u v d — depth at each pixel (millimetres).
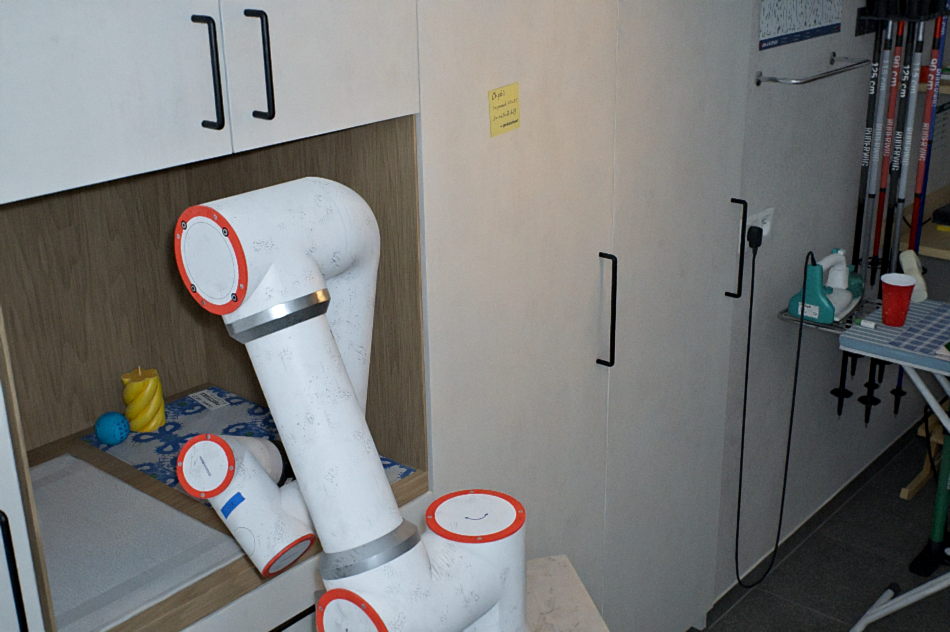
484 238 1895
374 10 1598
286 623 1680
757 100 2561
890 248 3280
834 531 3402
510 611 1315
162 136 1381
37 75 1244
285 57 1497
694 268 2466
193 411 2152
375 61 1621
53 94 1263
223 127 1402
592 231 2134
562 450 2221
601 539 2414
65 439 2053
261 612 1687
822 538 3367
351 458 1192
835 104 2882
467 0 1738
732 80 2413
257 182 1998
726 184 2493
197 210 1165
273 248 1166
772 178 2703
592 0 1978
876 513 3494
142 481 1901
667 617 2741
